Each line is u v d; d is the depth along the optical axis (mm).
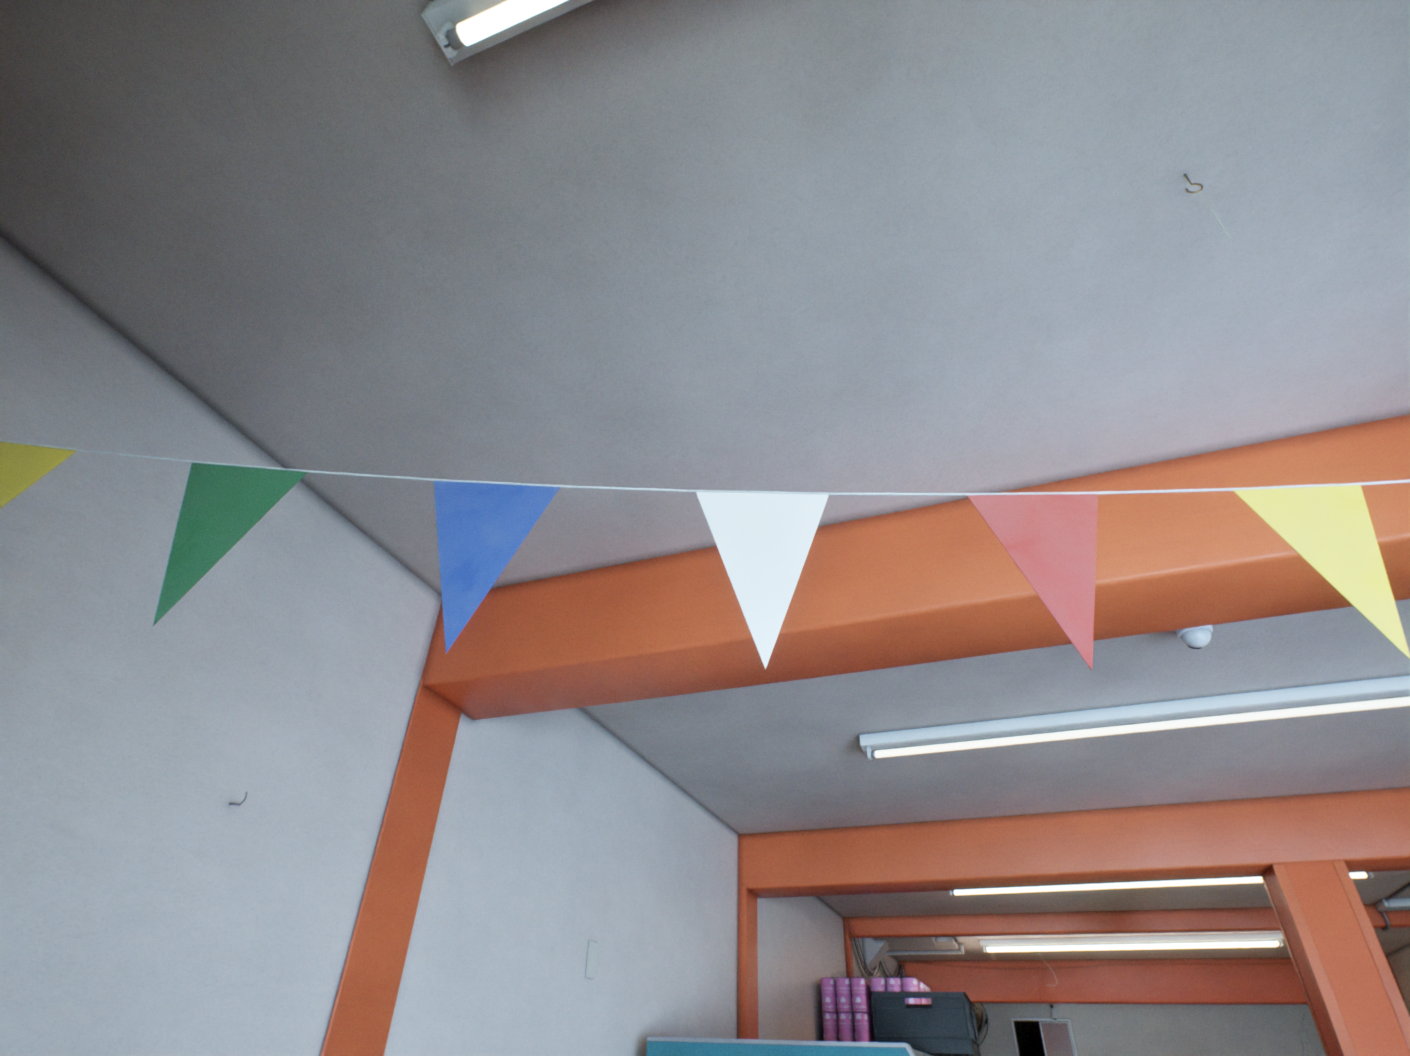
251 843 1608
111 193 1302
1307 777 3356
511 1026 2260
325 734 1846
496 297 1453
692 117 1168
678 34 1074
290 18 1073
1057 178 1221
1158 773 3378
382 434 1775
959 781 3547
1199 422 1642
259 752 1669
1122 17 1034
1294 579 1590
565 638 2092
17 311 1381
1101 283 1374
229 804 1579
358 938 1803
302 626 1846
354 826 1871
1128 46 1062
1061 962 7917
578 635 2081
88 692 1370
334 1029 1692
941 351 1516
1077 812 3849
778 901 4870
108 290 1468
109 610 1432
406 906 1963
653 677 2081
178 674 1533
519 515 798
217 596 1649
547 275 1409
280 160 1245
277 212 1322
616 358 1565
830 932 5925
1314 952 3215
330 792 1825
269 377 1641
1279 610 1691
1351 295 1371
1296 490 802
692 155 1216
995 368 1545
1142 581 1618
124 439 1523
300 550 1886
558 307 1467
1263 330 1441
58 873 1270
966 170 1217
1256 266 1332
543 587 2233
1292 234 1280
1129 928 5729
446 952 2074
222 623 1647
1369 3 1005
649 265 1384
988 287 1392
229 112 1184
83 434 1449
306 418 1741
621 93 1143
